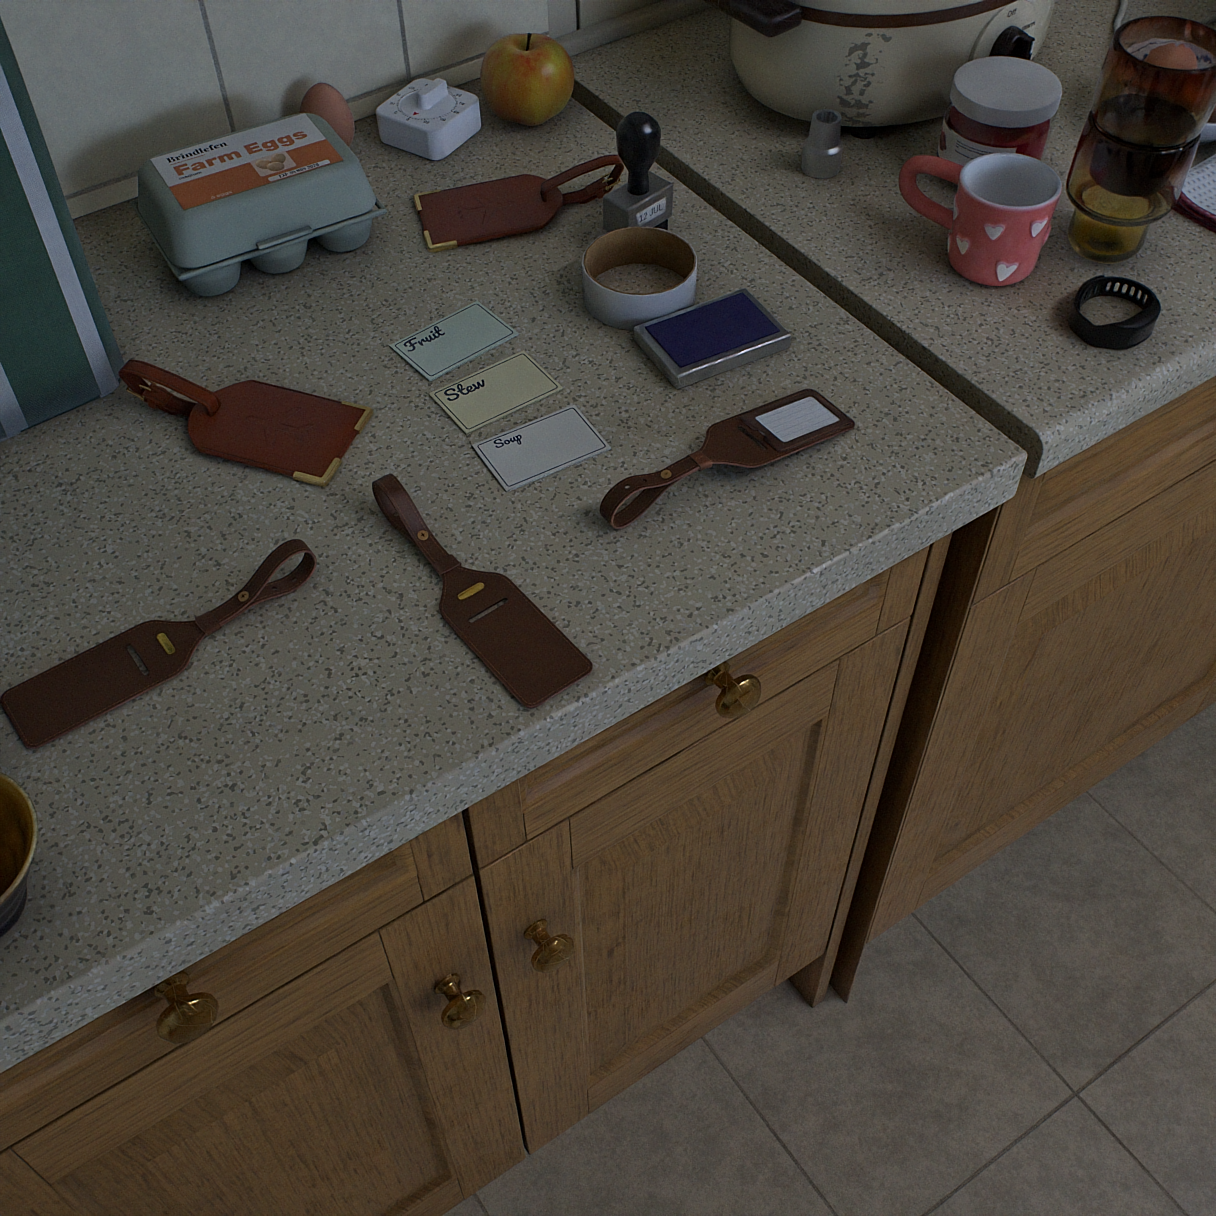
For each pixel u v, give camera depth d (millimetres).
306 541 797
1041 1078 1501
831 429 845
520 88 1045
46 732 707
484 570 780
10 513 814
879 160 1049
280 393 872
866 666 1007
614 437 851
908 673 1064
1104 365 890
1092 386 877
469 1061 1062
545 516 808
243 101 1025
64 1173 810
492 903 905
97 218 1011
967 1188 1427
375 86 1082
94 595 772
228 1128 898
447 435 854
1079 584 1104
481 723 711
